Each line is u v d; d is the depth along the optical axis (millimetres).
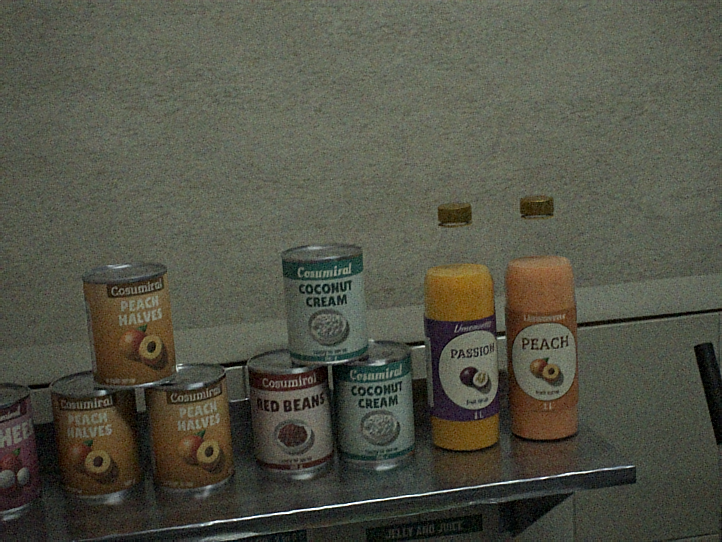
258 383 1232
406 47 1338
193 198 1323
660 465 1501
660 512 1513
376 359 1241
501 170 1387
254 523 1137
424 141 1363
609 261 1435
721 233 1457
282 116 1325
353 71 1332
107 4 1267
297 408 1226
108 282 1158
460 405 1256
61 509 1184
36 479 1206
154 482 1230
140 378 1180
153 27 1280
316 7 1310
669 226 1442
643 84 1401
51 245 1302
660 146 1420
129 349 1172
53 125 1279
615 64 1390
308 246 1278
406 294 1393
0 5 1246
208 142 1315
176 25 1285
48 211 1295
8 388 1227
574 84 1385
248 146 1324
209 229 1333
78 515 1166
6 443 1168
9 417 1167
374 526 1440
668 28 1395
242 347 1364
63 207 1297
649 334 1464
